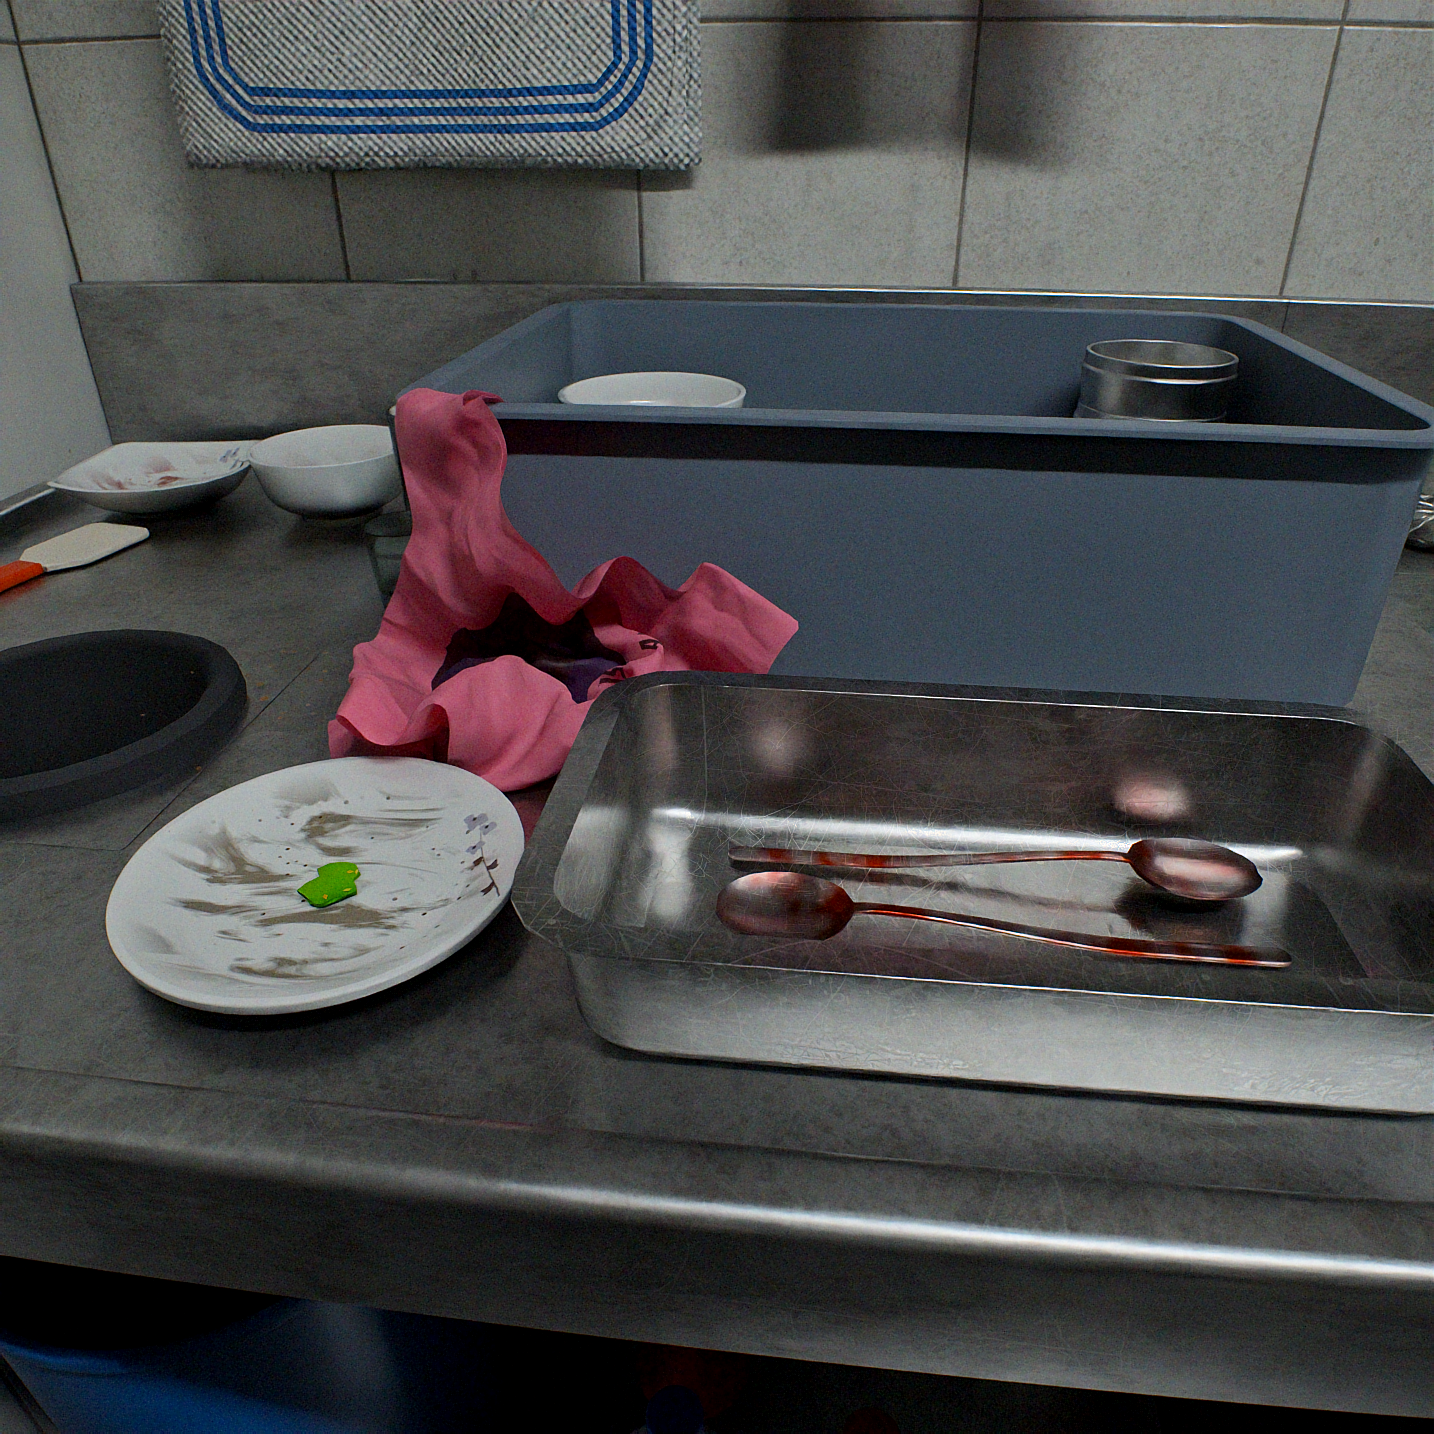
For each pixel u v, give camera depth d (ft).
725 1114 1.052
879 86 2.455
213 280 2.853
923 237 2.609
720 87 2.494
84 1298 2.550
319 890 1.322
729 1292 0.932
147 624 2.100
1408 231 2.470
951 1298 0.900
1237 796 1.391
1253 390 2.277
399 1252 0.962
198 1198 0.958
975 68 2.413
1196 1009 0.959
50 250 2.781
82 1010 1.172
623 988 1.032
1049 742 1.388
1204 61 2.351
